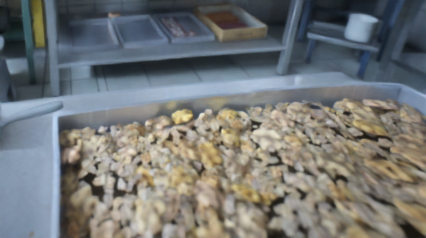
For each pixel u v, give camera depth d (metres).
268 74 1.952
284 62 1.893
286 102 0.433
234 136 0.355
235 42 1.899
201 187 0.293
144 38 1.922
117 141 0.358
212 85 0.501
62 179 0.318
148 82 1.852
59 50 1.789
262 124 0.385
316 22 2.205
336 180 0.334
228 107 0.418
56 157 0.317
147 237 0.261
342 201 0.297
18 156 0.374
